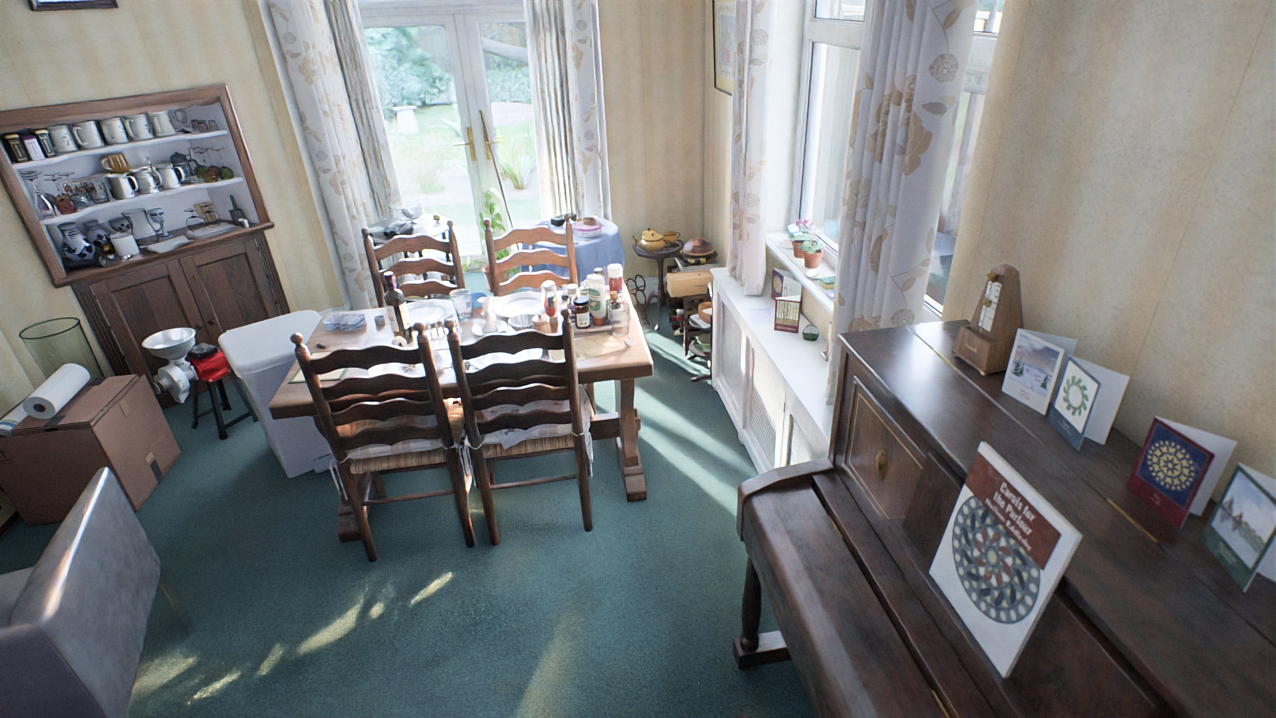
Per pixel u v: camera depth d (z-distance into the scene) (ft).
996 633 3.599
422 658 7.485
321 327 9.339
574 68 13.934
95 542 6.147
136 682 7.326
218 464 10.739
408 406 7.729
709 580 8.347
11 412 9.283
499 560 8.744
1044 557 3.272
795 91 10.007
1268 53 3.219
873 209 6.113
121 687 5.943
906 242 5.749
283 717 6.918
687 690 7.051
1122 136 4.072
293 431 10.102
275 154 12.757
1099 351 4.431
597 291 8.747
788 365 8.389
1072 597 3.180
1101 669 2.982
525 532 9.183
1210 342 3.669
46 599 5.322
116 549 6.491
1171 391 3.938
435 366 7.579
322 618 8.009
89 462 9.250
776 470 6.069
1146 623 2.972
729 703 6.909
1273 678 2.725
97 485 6.578
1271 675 2.737
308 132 12.951
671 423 11.375
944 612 3.930
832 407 7.532
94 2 10.026
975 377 4.842
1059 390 4.219
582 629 7.762
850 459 5.673
